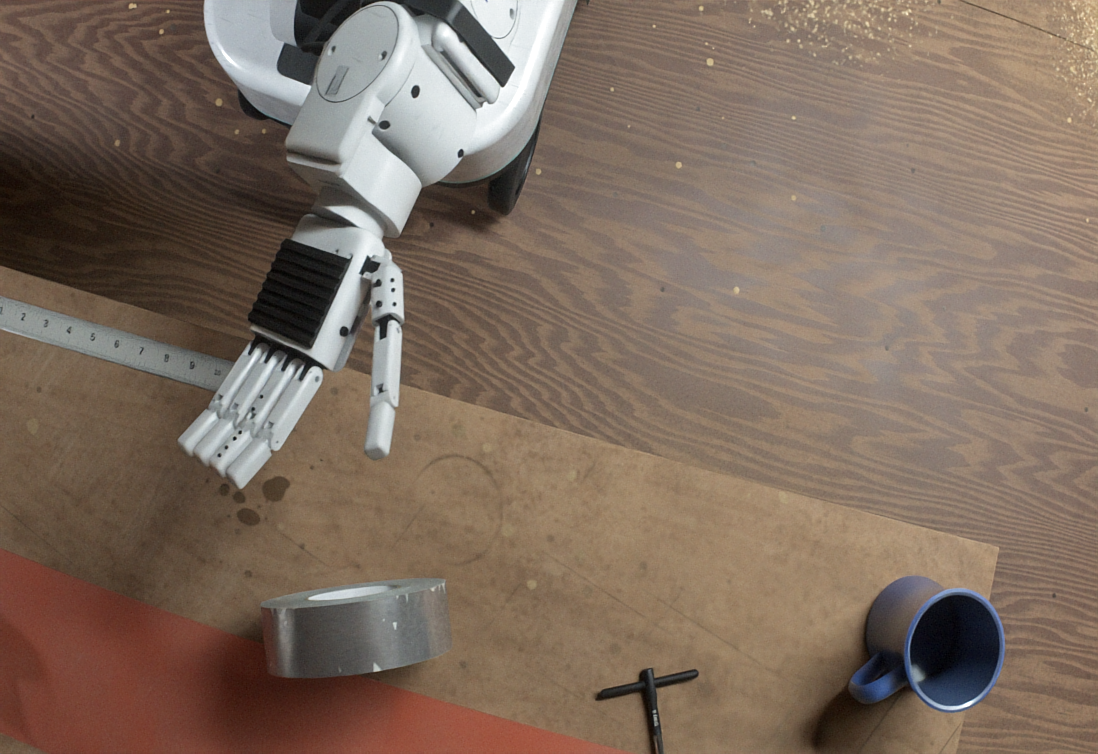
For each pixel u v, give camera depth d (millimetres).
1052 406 1773
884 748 865
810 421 1768
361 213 693
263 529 878
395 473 883
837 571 878
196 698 864
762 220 1796
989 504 1758
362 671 725
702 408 1769
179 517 878
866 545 880
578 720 867
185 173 1798
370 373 1771
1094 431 1769
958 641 844
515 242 1790
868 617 870
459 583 875
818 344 1779
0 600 869
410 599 750
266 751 861
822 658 872
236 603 873
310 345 665
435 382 1770
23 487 879
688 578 877
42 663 865
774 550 879
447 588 875
